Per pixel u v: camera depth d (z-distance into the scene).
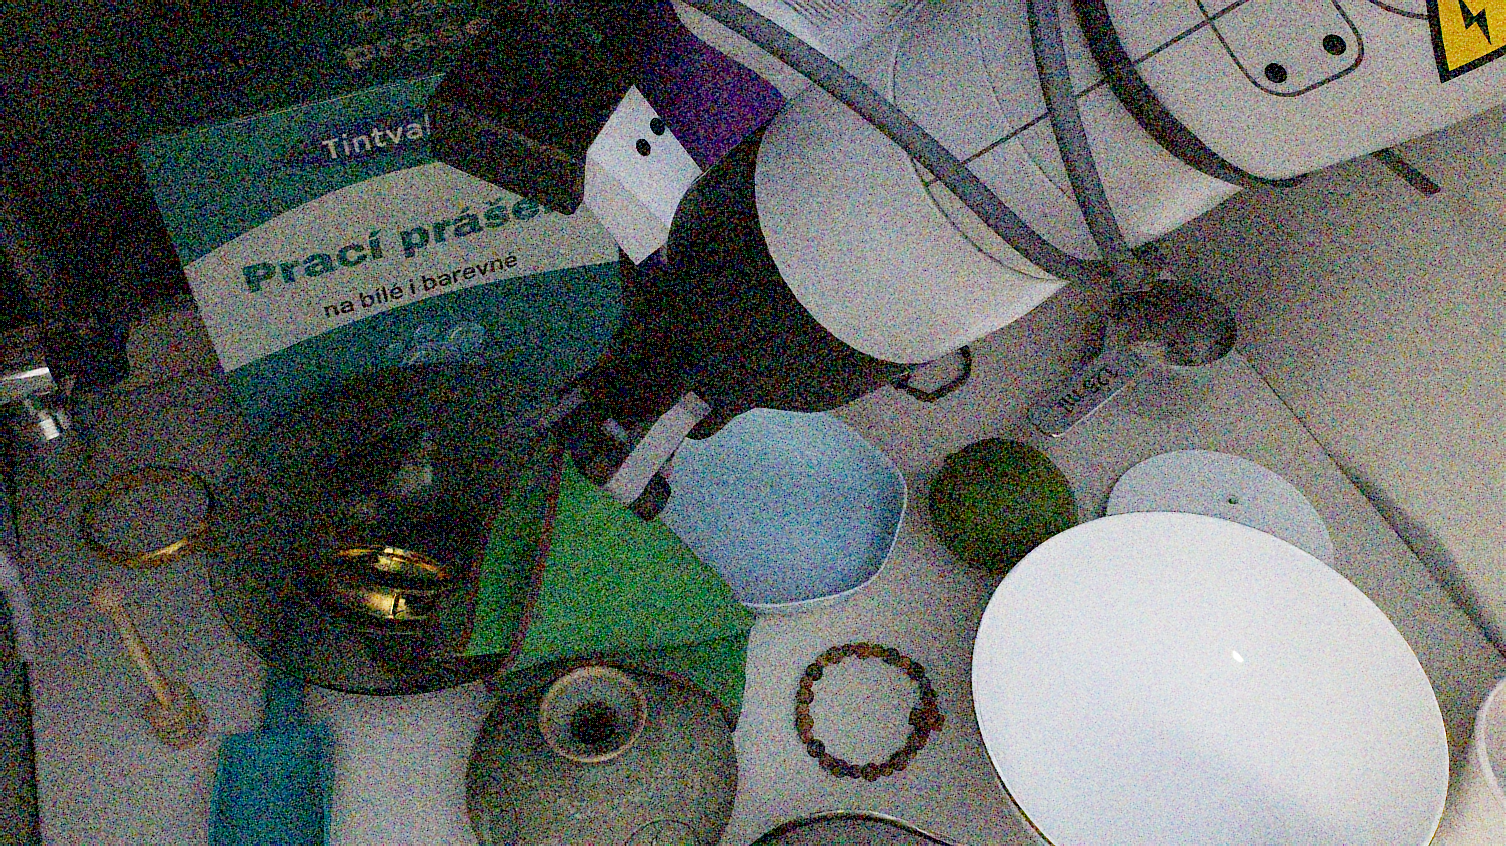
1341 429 0.706
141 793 0.584
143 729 0.604
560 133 0.349
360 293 0.625
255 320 0.611
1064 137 0.247
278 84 0.554
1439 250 0.611
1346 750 0.566
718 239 0.342
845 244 0.309
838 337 0.331
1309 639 0.585
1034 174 0.272
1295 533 0.674
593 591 0.525
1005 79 0.266
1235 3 0.220
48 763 0.592
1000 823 0.582
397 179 0.589
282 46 0.571
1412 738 0.538
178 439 0.711
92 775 0.589
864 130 0.299
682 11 0.331
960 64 0.275
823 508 0.677
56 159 0.742
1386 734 0.551
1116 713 0.605
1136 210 0.272
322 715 0.609
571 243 0.656
